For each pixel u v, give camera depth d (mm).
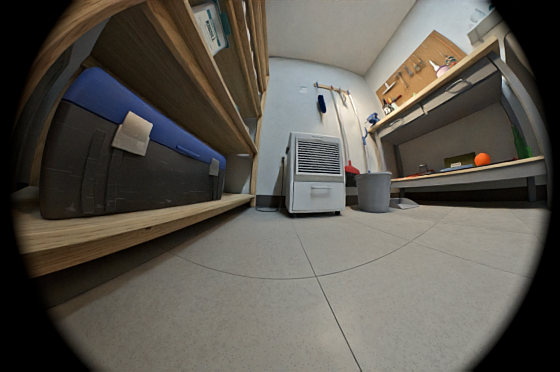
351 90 1035
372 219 357
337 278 105
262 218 467
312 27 587
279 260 165
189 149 171
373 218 368
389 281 65
